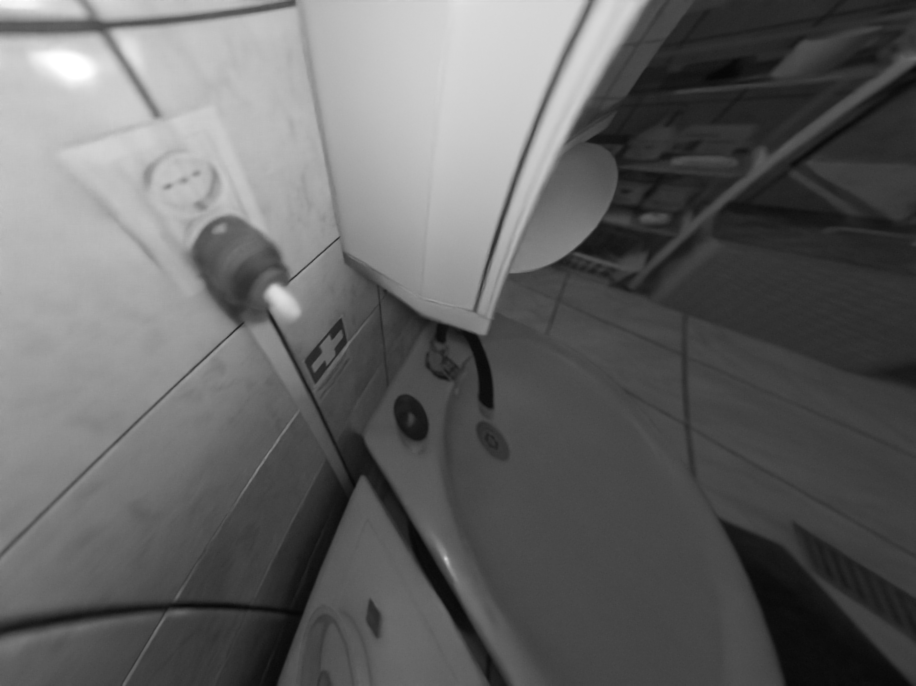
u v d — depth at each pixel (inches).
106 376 7.22
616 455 26.61
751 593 21.48
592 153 17.80
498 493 27.73
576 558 24.75
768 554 41.69
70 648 9.59
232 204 7.62
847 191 51.90
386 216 9.33
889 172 49.75
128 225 5.95
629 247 69.75
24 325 5.78
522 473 28.50
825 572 41.40
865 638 39.04
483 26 4.92
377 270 11.89
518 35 4.85
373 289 18.37
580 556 24.77
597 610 22.97
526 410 31.21
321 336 15.03
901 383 53.17
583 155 17.80
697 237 57.44
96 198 5.75
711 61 50.23
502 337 32.10
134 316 7.14
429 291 10.01
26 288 5.58
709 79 47.23
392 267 10.82
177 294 7.77
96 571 9.26
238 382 11.07
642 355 55.92
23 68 4.69
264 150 8.24
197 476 11.13
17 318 5.68
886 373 53.99
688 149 54.13
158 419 8.86
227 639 17.00
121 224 6.20
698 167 51.01
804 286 50.40
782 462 46.90
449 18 5.03
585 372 29.04
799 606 39.87
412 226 8.60
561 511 26.52
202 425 10.38
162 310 7.62
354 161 9.03
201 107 6.25
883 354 51.15
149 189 5.58
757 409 50.60
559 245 12.52
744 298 54.63
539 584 23.97
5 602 7.76
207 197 7.07
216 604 15.32
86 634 9.84
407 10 5.44
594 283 67.32
